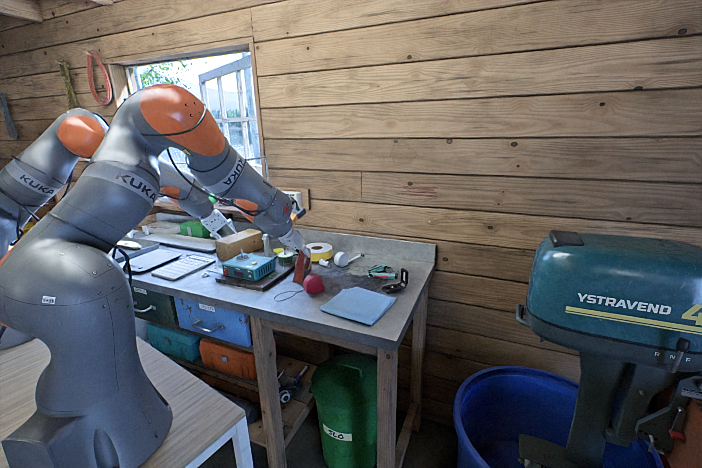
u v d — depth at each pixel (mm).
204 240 1779
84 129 998
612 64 1044
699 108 994
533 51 1117
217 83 2132
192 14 1597
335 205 1583
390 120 1366
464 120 1257
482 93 1208
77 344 562
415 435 1645
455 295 1471
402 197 1440
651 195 1098
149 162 709
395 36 1269
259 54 1516
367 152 1446
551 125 1152
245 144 2020
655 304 744
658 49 993
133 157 683
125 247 1701
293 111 1530
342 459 1420
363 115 1405
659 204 1097
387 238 1524
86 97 2068
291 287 1264
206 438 723
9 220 1040
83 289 555
